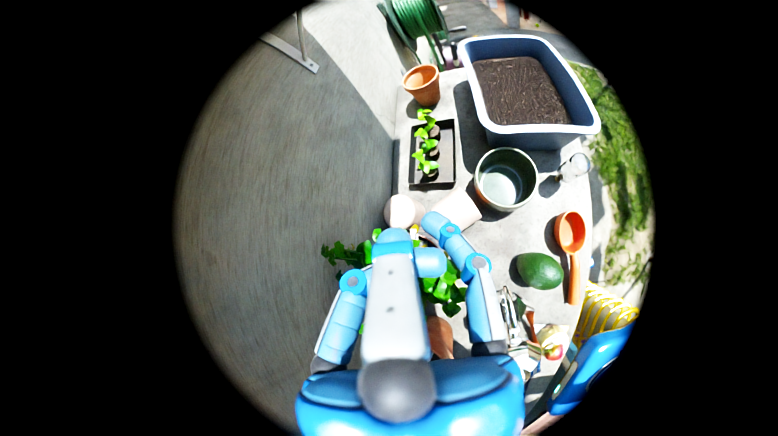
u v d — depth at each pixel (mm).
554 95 185
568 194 236
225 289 88
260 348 107
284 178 161
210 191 77
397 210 314
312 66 151
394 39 376
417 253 94
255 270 126
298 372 143
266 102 113
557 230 224
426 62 793
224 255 93
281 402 93
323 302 216
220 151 79
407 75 311
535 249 268
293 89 142
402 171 403
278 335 136
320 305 210
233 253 103
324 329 62
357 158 293
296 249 181
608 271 610
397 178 409
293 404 108
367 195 329
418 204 339
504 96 236
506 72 227
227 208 97
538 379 220
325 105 202
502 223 299
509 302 170
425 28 315
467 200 257
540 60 182
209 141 63
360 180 305
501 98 241
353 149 280
